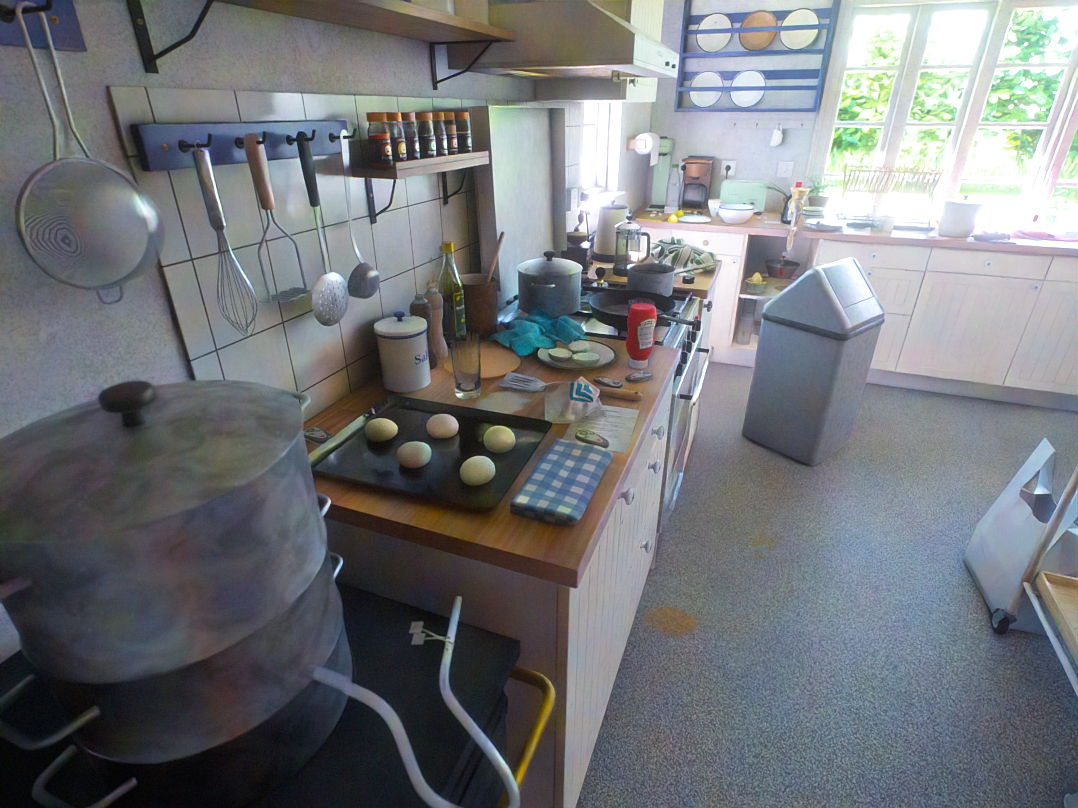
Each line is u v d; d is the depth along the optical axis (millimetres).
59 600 418
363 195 1233
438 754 605
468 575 886
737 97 3444
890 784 1343
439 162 1286
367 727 632
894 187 3134
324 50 1078
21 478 435
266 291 1033
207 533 441
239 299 982
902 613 1800
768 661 1643
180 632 456
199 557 443
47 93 689
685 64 3502
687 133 3654
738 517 2225
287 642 535
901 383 3256
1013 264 2798
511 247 1829
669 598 1855
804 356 2399
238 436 493
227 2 869
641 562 1585
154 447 464
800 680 1588
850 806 1300
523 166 1833
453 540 865
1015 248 2759
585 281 2117
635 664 1634
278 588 511
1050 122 3049
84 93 725
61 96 657
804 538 2116
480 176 1555
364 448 1084
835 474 2488
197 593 452
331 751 608
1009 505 1822
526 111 1801
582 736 1131
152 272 843
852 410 2577
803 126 3402
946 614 1796
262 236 1005
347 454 1065
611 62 1324
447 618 767
